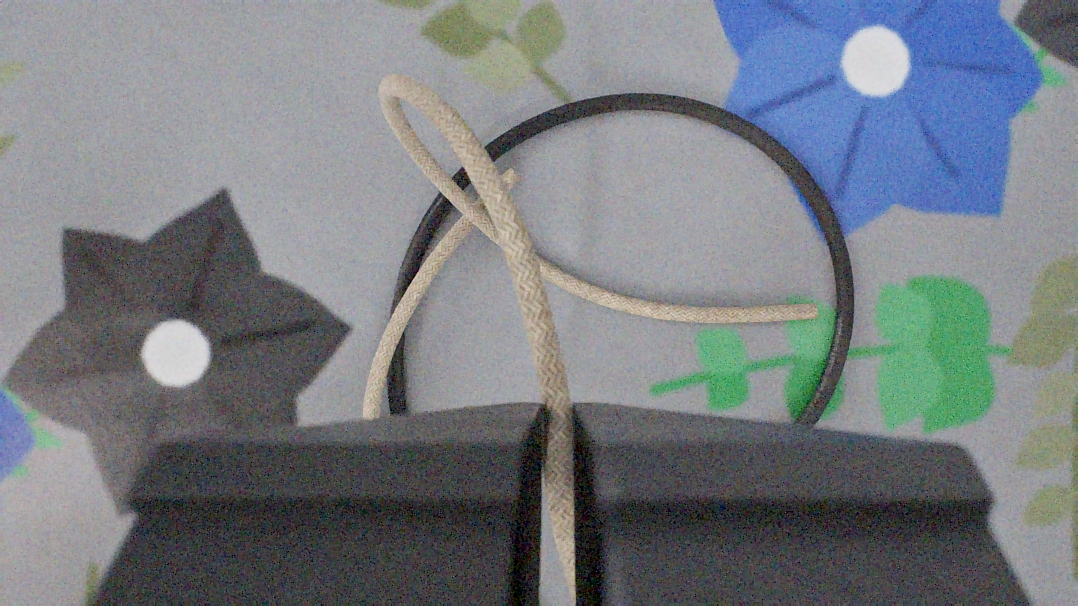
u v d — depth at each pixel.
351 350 0.265
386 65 0.265
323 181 0.264
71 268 0.261
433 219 0.260
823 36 0.271
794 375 0.271
